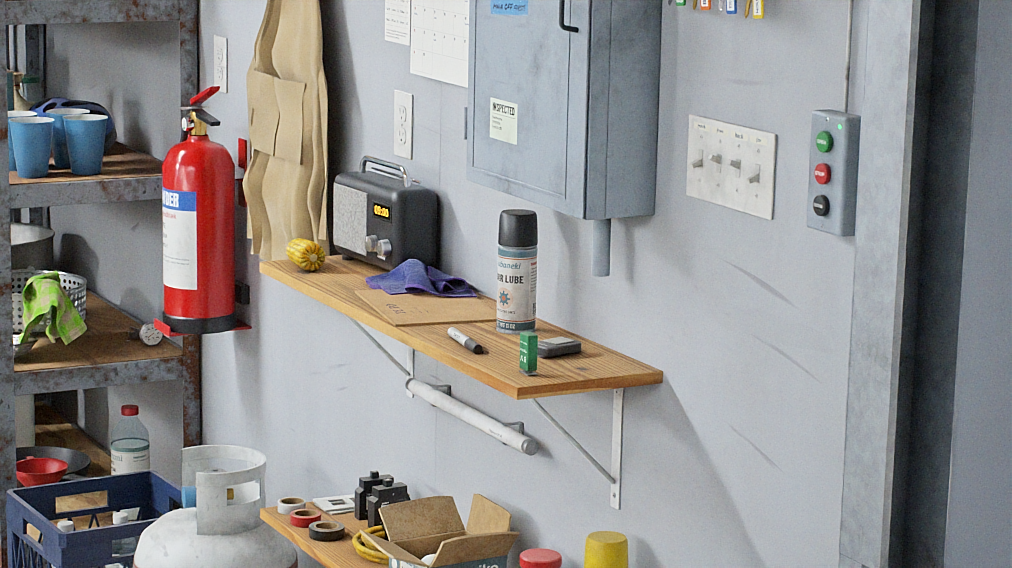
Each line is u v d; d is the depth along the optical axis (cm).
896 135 258.4
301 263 388.5
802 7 289.5
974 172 263.4
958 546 273.4
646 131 321.5
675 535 327.1
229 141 471.8
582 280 345.2
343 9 415.5
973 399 270.0
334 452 435.6
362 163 395.9
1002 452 273.8
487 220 371.4
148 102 514.7
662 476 329.0
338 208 396.4
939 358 270.0
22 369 480.6
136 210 528.2
